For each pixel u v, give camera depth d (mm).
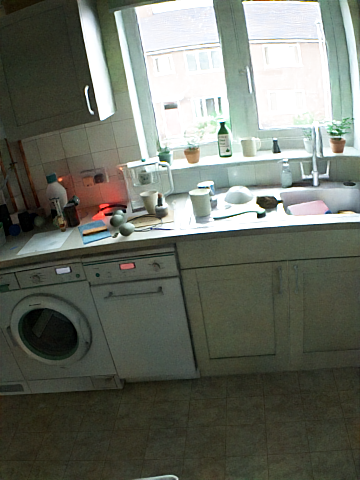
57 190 2156
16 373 2493
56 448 2244
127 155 2204
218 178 2265
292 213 2026
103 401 2478
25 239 2155
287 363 2336
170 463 2074
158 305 2113
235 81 2063
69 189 2307
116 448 2192
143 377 2537
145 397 2455
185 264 1996
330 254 1909
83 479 2064
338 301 2074
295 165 2182
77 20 1464
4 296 2144
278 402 2281
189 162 2249
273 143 2202
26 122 1806
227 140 2196
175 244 1955
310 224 1787
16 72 1631
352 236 1842
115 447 2198
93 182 2277
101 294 2090
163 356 2318
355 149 2187
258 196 1928
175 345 2265
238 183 2276
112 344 2286
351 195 2113
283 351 2286
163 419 2305
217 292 2092
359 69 1794
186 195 2280
